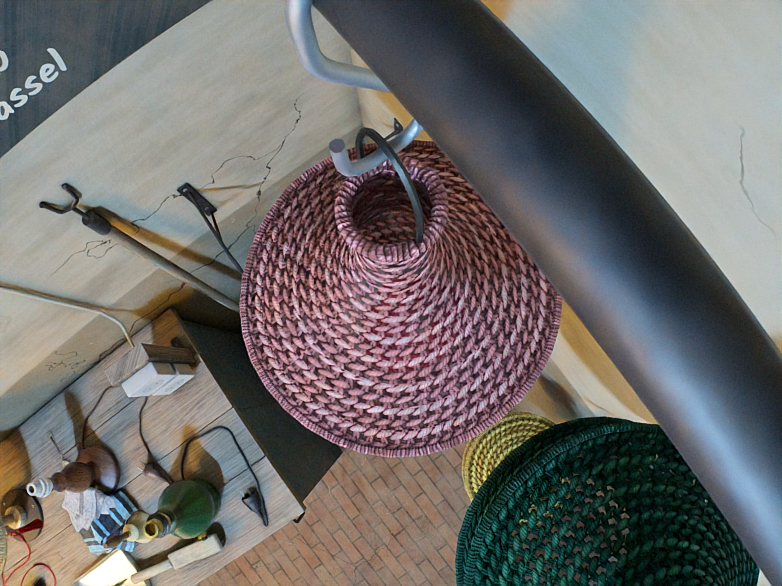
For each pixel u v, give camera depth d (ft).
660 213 0.206
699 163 0.995
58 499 3.544
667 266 0.198
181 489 3.206
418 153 1.391
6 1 1.163
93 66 1.585
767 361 0.191
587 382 2.699
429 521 6.052
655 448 1.238
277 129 2.808
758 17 0.658
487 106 0.218
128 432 3.653
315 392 1.232
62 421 3.675
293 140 3.025
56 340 3.050
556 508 1.182
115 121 1.929
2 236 1.966
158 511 2.952
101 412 3.687
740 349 0.190
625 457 1.222
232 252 3.819
